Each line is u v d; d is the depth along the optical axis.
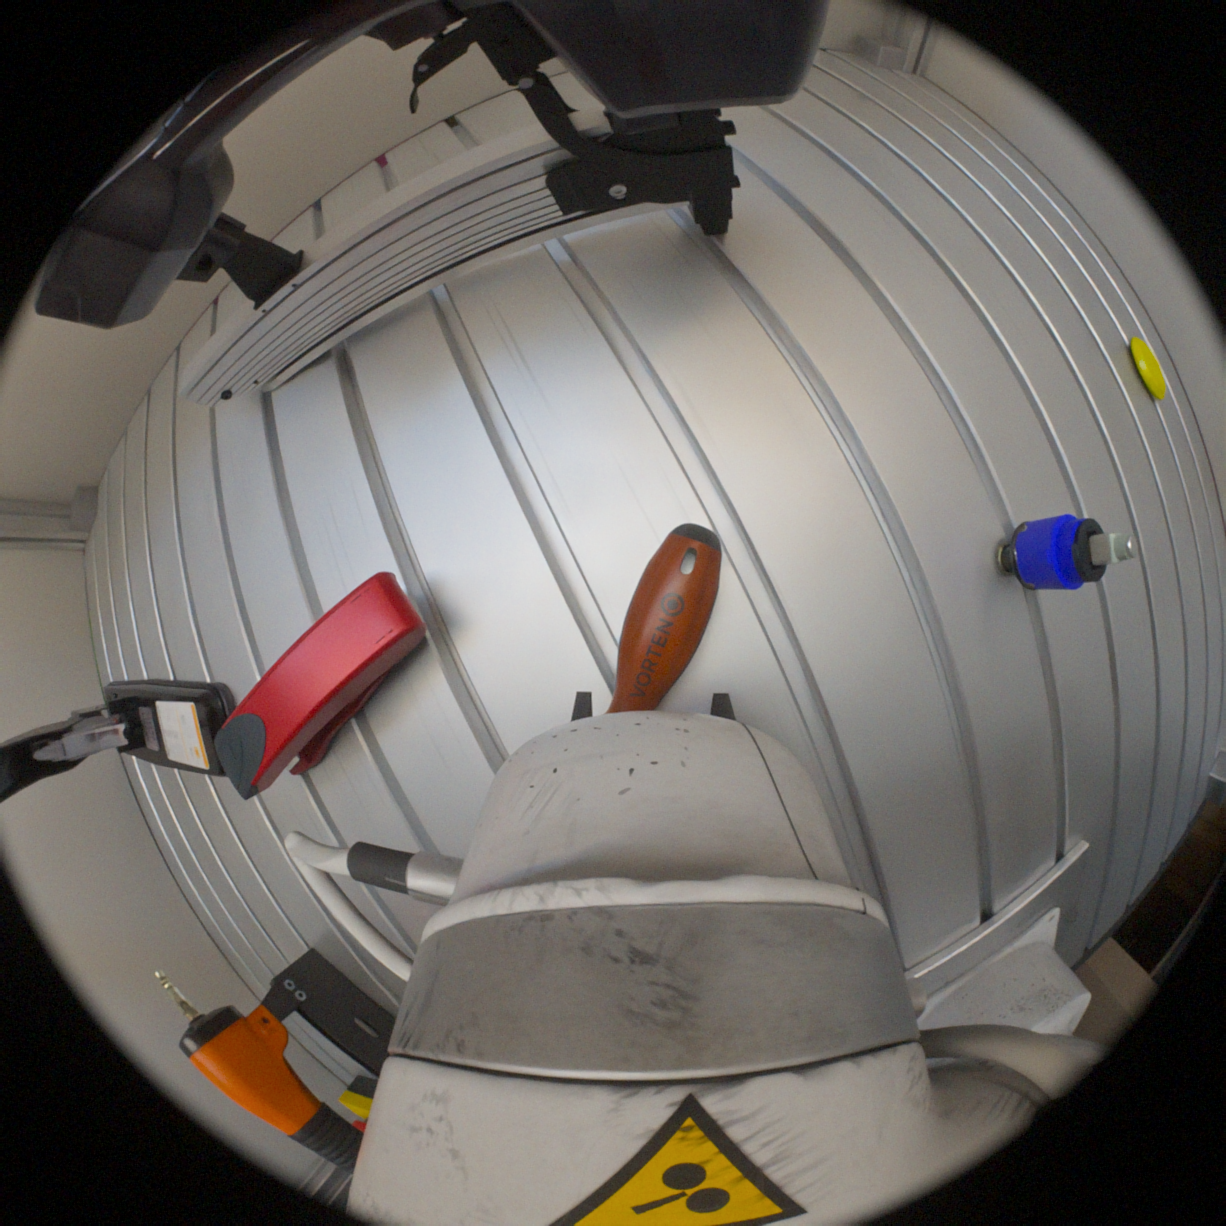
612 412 0.172
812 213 0.156
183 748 0.193
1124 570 0.135
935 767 0.158
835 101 0.141
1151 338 0.106
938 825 0.157
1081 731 0.143
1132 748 0.133
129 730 0.208
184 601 0.215
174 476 0.221
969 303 0.151
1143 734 0.130
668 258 0.167
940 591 0.156
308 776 0.208
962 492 0.153
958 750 0.157
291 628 0.198
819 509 0.163
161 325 0.186
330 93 0.099
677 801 0.069
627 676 0.153
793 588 0.165
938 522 0.155
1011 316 0.141
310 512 0.194
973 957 0.143
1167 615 0.125
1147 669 0.131
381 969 0.203
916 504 0.157
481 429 0.180
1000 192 0.127
